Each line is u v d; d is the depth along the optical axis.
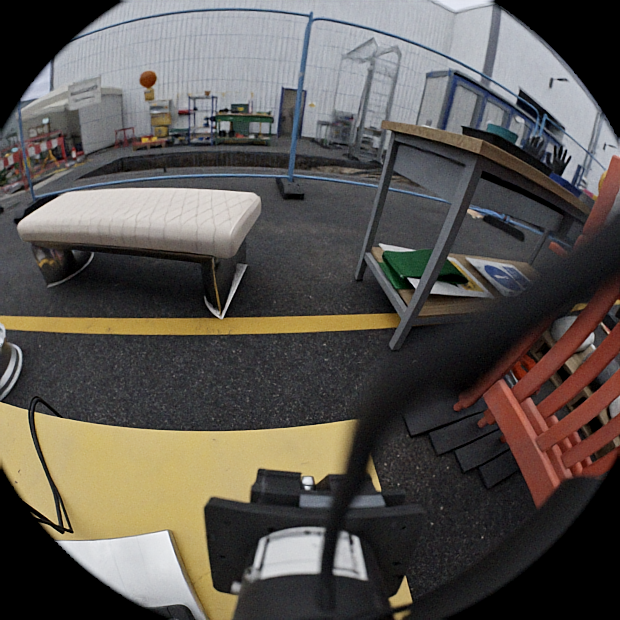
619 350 0.321
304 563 0.060
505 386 0.603
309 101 8.340
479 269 1.327
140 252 0.903
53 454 0.149
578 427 0.337
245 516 0.082
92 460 0.163
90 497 0.135
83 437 0.177
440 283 1.070
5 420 0.144
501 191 0.694
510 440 0.537
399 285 1.085
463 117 5.596
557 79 4.898
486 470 0.633
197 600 0.093
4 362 0.561
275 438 0.226
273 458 0.210
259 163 5.340
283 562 0.061
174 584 0.098
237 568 0.077
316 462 0.211
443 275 1.142
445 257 0.763
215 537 0.081
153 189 1.095
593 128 6.453
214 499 0.086
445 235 0.718
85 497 0.133
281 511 0.085
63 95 3.731
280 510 0.085
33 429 0.154
